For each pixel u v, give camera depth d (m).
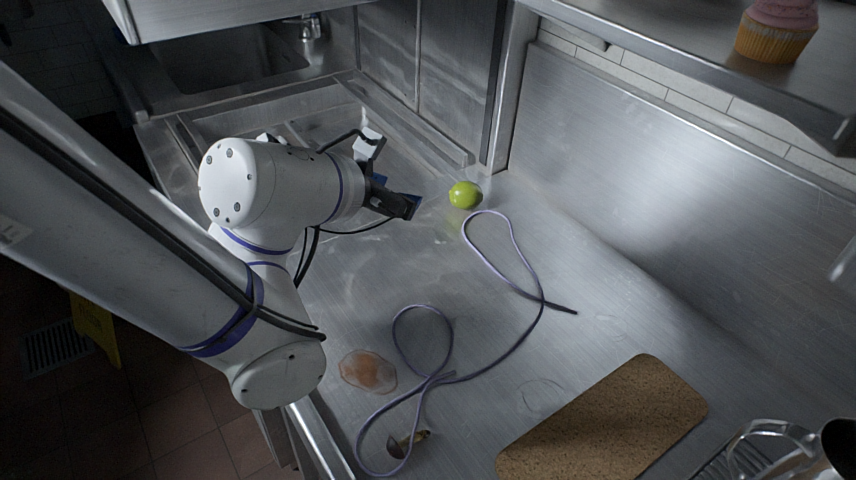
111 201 0.334
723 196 0.788
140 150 2.784
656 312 0.898
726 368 0.816
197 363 1.810
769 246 0.757
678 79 0.812
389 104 1.404
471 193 1.049
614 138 0.919
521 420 0.739
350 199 0.669
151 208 0.388
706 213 0.822
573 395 0.772
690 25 0.532
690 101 0.808
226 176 0.549
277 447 1.342
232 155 0.542
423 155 1.258
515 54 1.014
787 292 0.760
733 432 0.736
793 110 0.423
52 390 1.715
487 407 0.753
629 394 0.770
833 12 0.577
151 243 0.385
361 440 0.710
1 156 0.299
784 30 0.442
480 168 1.216
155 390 1.727
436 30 1.167
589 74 0.914
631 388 0.778
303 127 1.520
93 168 0.347
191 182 1.139
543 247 1.012
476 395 0.767
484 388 0.776
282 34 1.772
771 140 0.730
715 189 0.795
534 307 0.897
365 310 0.880
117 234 0.363
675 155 0.831
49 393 1.707
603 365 0.813
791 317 0.768
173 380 1.757
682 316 0.893
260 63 1.940
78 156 0.339
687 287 0.905
